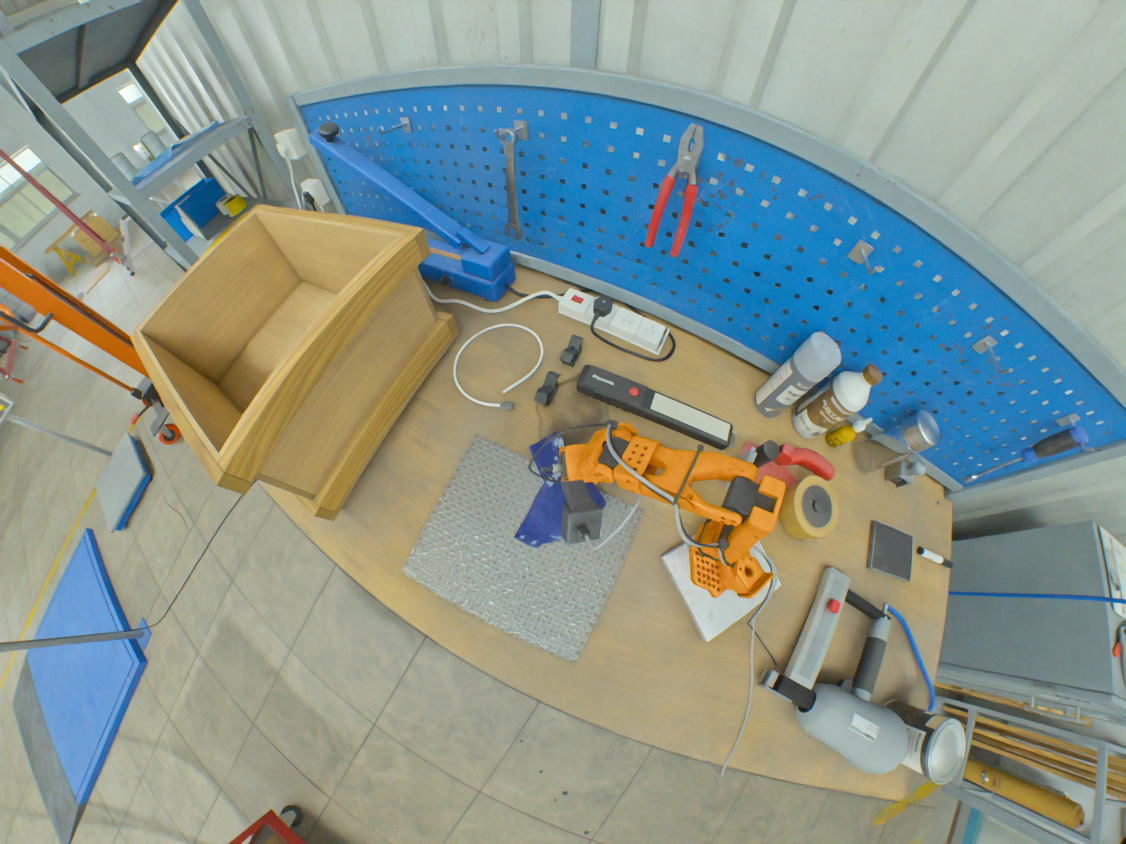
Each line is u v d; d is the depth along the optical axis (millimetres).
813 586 432
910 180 261
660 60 323
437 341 544
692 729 350
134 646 814
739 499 262
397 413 524
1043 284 195
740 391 589
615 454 318
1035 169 134
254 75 527
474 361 615
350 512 495
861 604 381
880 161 271
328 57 448
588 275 626
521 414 570
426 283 708
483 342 633
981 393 290
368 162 499
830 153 230
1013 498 456
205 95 611
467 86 356
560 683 393
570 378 598
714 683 380
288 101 443
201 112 700
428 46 395
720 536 364
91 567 929
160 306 372
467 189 555
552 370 605
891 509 476
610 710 372
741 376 603
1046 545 313
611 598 447
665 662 401
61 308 626
